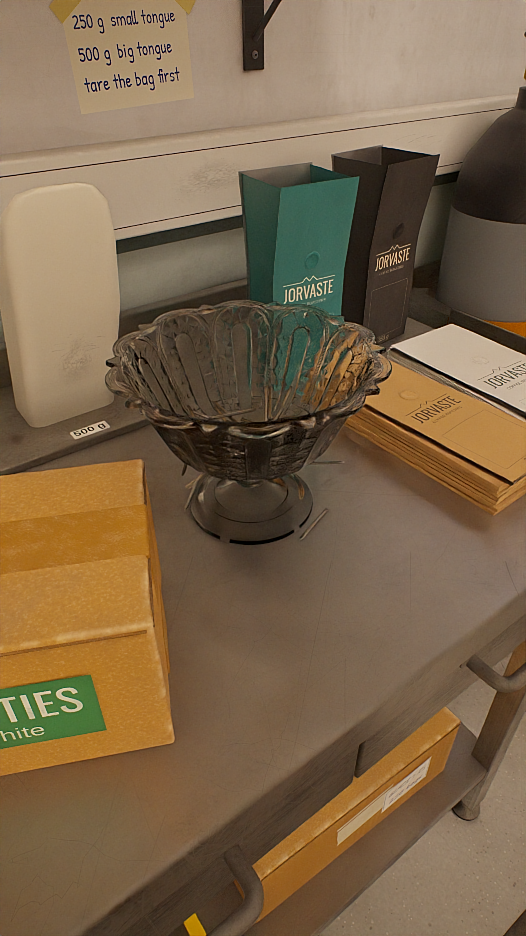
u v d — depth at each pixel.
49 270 0.498
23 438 0.635
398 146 0.909
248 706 0.399
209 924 0.878
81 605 0.316
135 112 0.705
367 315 0.779
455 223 0.972
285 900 0.901
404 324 0.846
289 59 0.786
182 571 0.496
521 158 0.865
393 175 0.673
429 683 0.441
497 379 0.692
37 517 0.371
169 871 0.328
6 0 0.584
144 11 0.658
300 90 0.817
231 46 0.733
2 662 0.301
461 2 0.903
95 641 0.303
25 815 0.346
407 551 0.512
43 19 0.609
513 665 0.901
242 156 0.765
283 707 0.398
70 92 0.655
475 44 0.959
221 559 0.506
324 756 0.385
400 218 0.725
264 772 0.364
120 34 0.655
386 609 0.463
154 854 0.329
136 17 0.656
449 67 0.950
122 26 0.653
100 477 0.403
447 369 0.712
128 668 0.323
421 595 0.473
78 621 0.308
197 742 0.380
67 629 0.304
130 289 0.811
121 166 0.682
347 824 0.880
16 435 0.640
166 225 0.749
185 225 0.765
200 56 0.718
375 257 0.737
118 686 0.330
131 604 0.316
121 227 0.716
